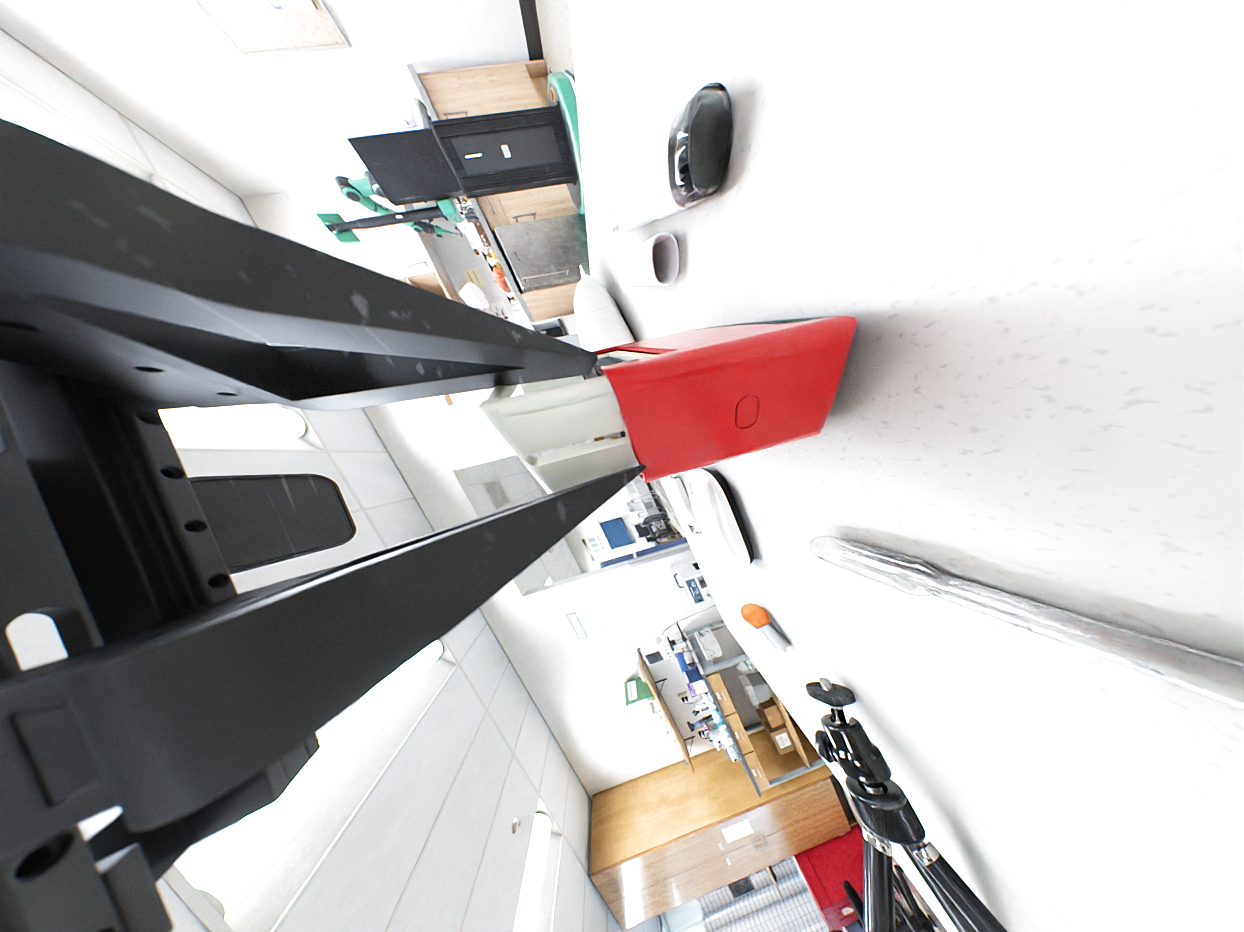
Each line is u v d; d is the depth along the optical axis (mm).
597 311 229
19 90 1209
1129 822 59
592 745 2823
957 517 64
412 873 1288
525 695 2621
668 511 5653
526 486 5441
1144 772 53
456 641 2130
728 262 97
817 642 164
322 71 1577
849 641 131
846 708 167
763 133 67
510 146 1328
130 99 1506
